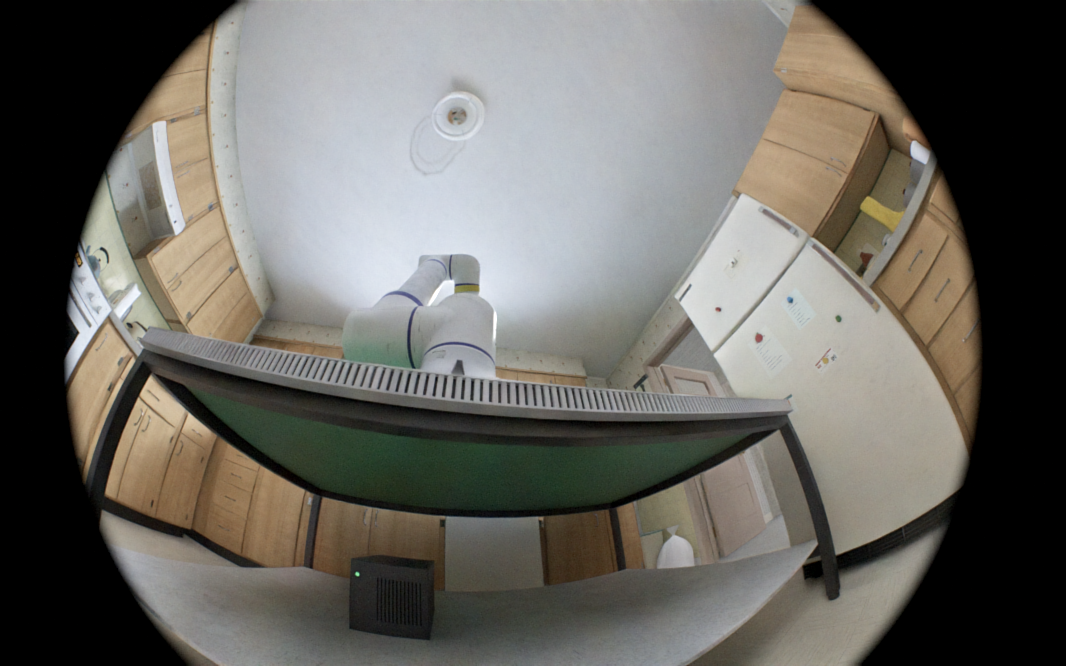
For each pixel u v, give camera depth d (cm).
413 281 75.9
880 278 33.0
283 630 18.3
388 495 99.8
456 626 48.4
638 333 277.1
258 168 100.6
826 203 60.2
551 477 74.3
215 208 85.2
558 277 217.4
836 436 45.1
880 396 30.6
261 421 42.1
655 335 252.2
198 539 57.6
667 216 172.1
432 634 40.4
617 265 209.3
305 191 129.5
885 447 25.3
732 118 100.3
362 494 104.4
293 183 121.4
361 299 215.9
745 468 199.8
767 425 54.1
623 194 160.5
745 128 103.2
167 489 44.6
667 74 87.2
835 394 48.4
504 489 84.7
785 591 40.3
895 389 25.2
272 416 39.8
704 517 157.8
